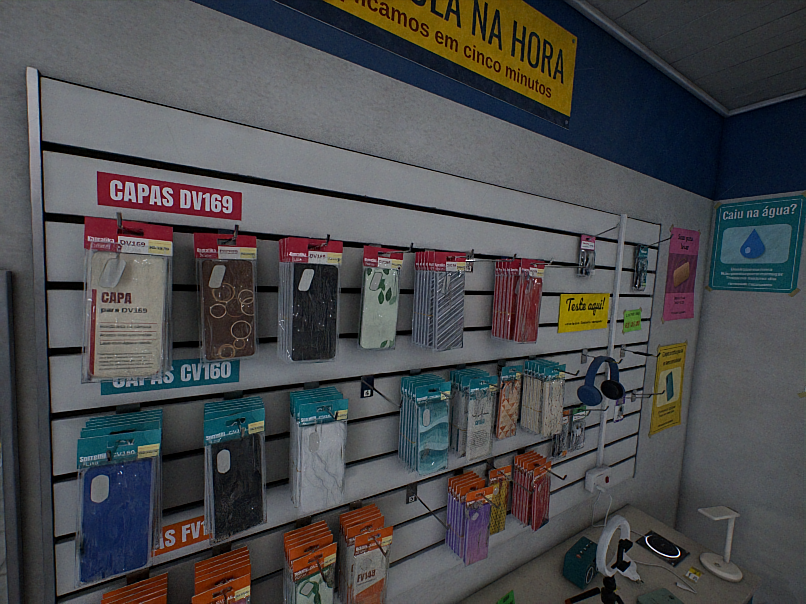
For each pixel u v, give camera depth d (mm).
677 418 1733
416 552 935
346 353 763
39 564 548
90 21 519
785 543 1518
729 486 1677
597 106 1171
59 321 519
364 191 749
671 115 1432
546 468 1044
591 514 1404
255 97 641
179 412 610
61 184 506
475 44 884
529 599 1068
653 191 1415
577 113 1121
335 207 719
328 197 710
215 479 563
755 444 1599
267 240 658
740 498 1643
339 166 716
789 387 1508
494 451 1041
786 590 1515
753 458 1605
